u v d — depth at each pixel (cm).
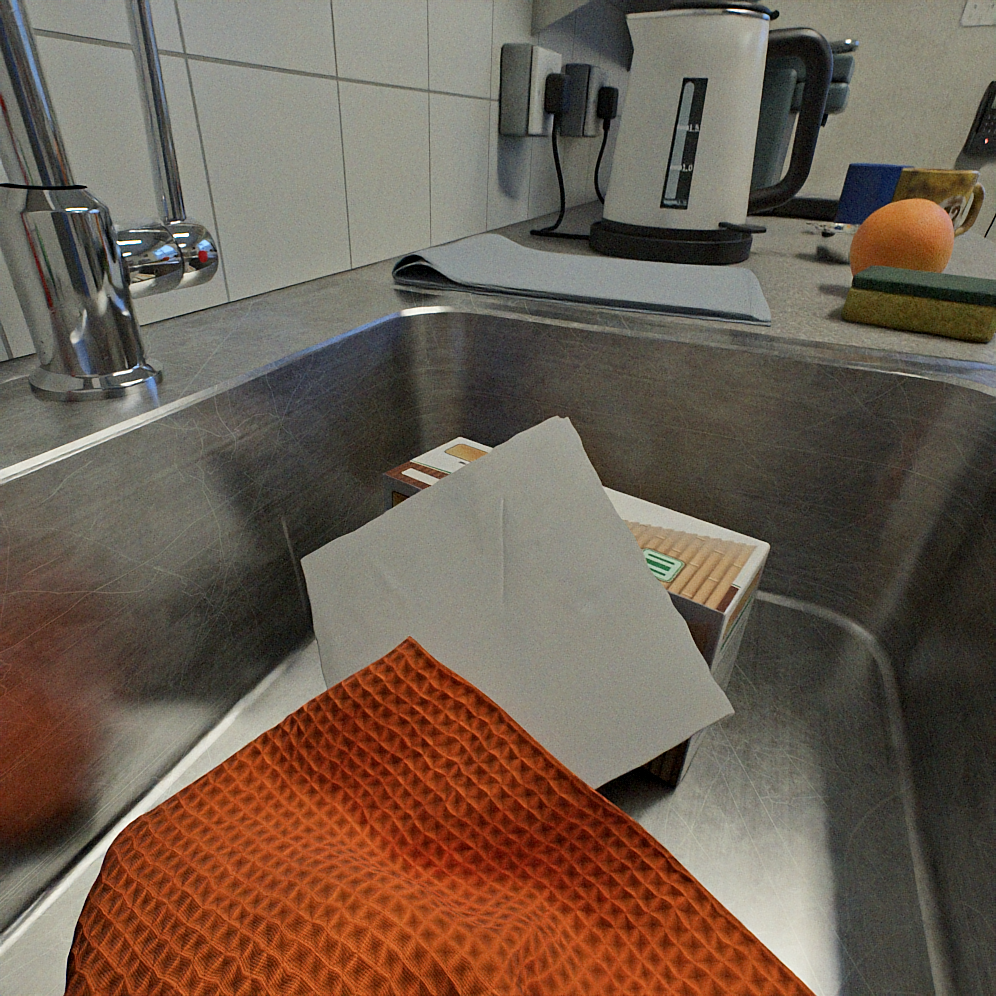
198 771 32.4
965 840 27.8
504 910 25.0
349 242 56.3
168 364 33.3
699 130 63.0
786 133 108.2
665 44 62.0
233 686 35.5
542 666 28.8
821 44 64.3
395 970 21.5
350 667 31.8
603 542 30.1
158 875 25.3
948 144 191.7
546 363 46.3
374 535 34.9
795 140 69.1
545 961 23.7
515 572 31.1
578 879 26.4
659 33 62.3
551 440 33.5
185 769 32.5
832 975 26.0
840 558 43.8
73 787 27.6
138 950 23.0
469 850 26.3
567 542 30.8
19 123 24.8
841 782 33.6
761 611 45.4
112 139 35.4
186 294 41.9
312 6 46.6
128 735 29.7
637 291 51.8
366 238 58.5
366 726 28.5
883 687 39.6
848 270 68.1
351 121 53.1
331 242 54.1
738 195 67.0
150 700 30.5
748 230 63.2
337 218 54.1
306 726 29.5
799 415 41.3
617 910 25.9
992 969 24.0
